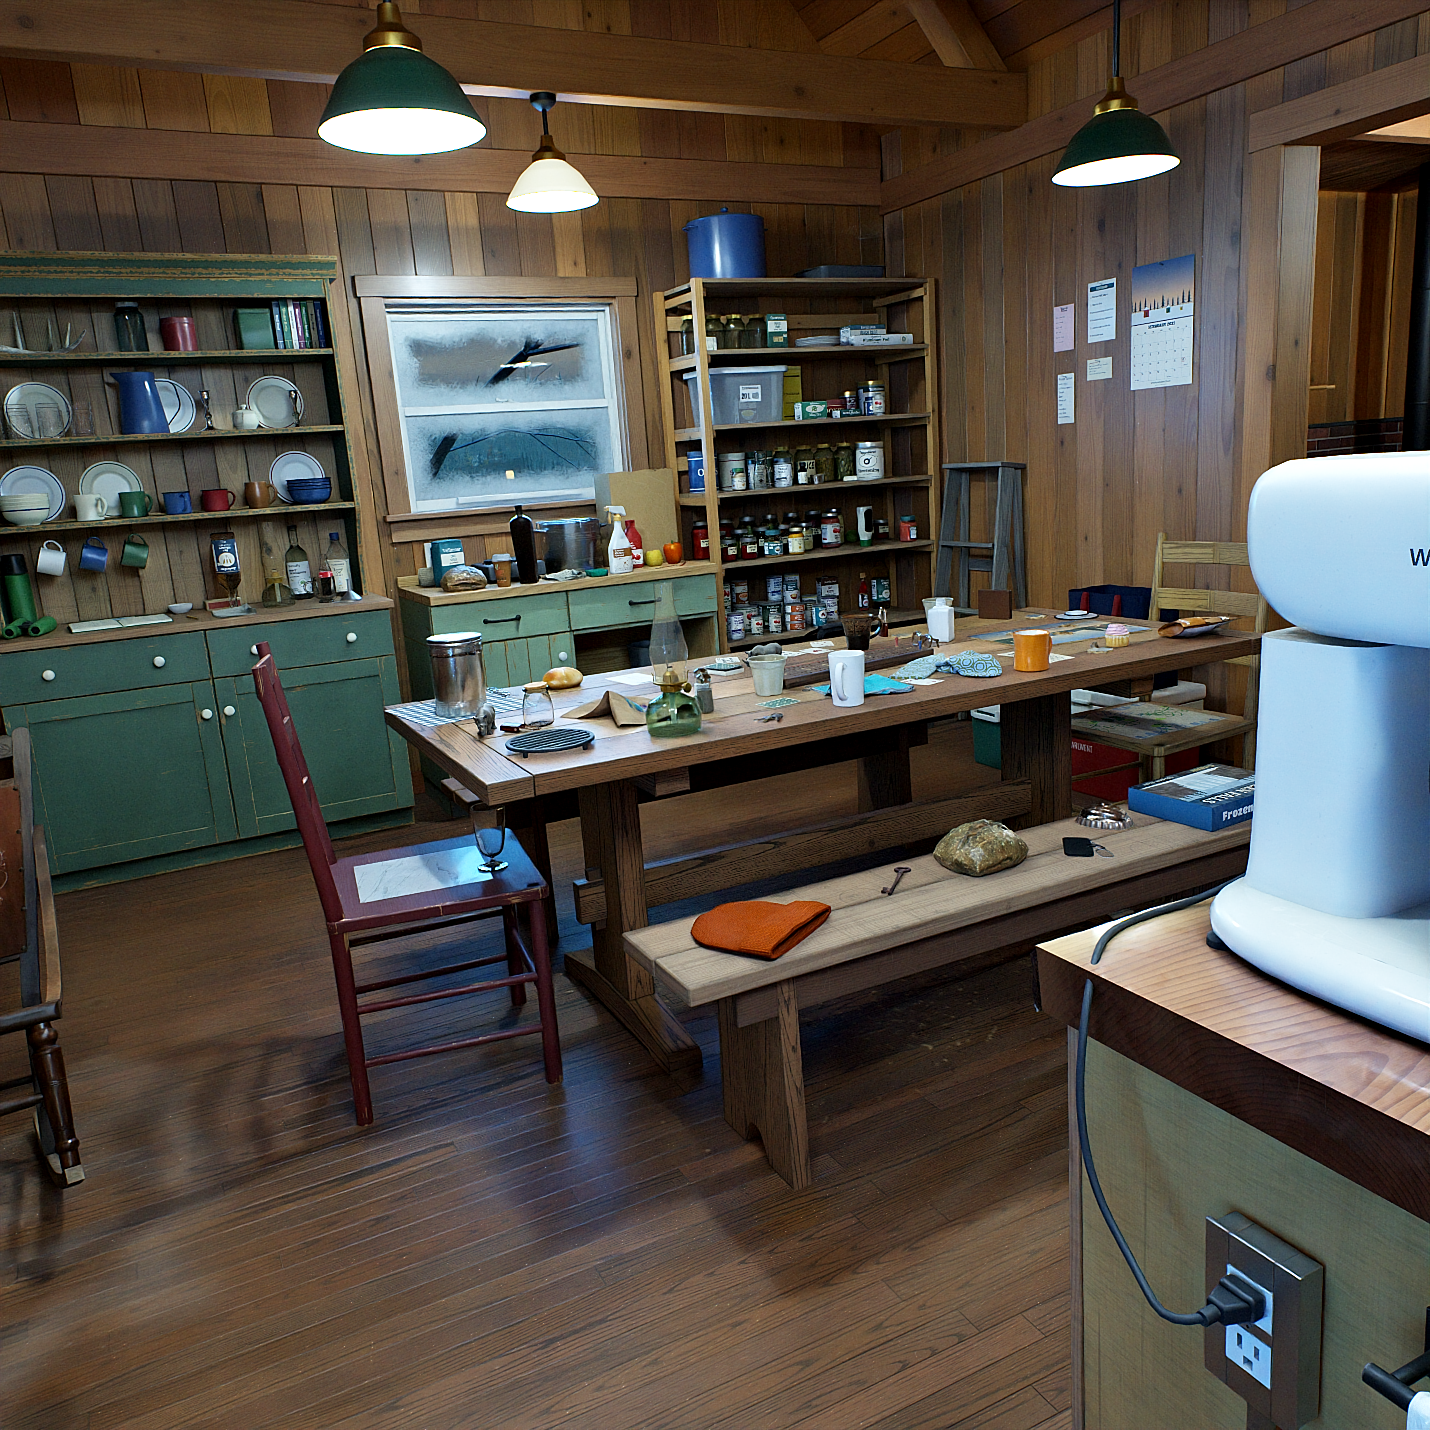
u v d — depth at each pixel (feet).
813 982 6.893
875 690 8.667
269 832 14.029
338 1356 5.969
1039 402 15.908
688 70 13.152
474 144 15.352
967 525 17.555
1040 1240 6.440
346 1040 7.928
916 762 16.188
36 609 13.914
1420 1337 2.250
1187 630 9.947
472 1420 5.507
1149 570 14.678
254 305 14.438
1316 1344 2.438
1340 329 23.355
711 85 13.300
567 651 15.230
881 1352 5.732
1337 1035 2.419
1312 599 2.623
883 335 17.269
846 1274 6.281
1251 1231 2.519
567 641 15.208
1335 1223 2.377
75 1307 6.487
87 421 13.840
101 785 13.152
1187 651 9.532
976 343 16.838
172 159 13.783
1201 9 12.835
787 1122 6.938
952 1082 8.070
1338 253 22.975
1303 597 2.643
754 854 9.652
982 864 7.673
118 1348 6.151
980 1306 5.986
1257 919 2.735
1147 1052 2.651
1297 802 2.761
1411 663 2.612
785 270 17.666
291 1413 5.633
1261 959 2.656
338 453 14.896
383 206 14.973
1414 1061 2.306
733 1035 7.441
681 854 13.104
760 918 7.123
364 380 15.202
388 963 10.730
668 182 16.534
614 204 16.318
